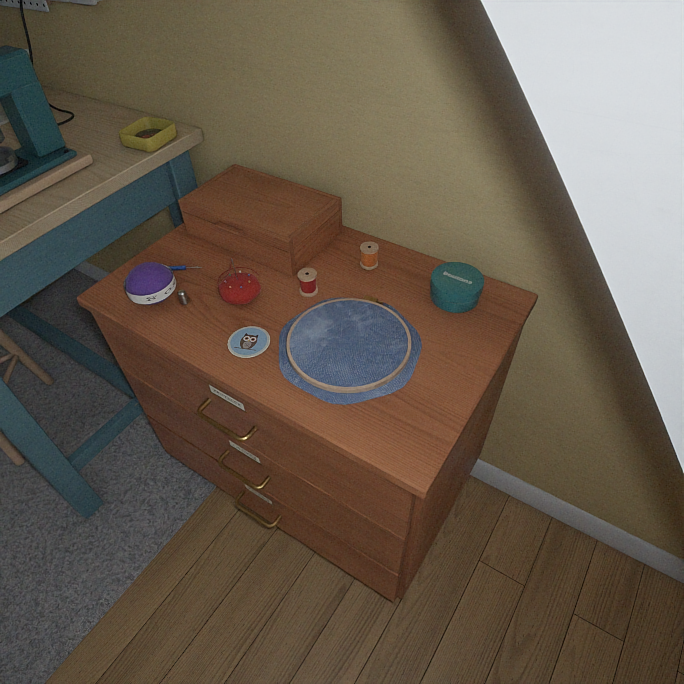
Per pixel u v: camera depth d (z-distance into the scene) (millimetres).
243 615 1080
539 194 732
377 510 734
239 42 852
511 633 1039
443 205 837
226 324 809
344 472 713
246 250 910
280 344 775
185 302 842
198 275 896
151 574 1143
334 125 855
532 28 174
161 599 1106
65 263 937
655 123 171
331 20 736
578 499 1129
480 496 1252
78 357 1374
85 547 1189
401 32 691
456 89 701
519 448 1132
